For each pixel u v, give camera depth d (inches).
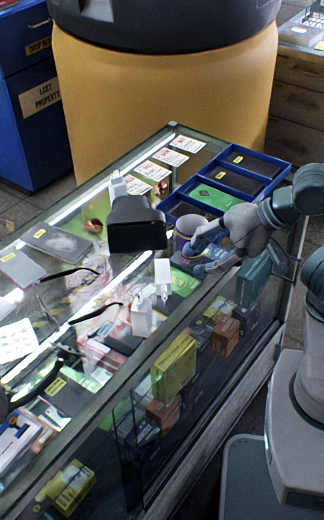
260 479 62.06
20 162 111.18
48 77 105.96
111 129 86.00
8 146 110.35
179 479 62.88
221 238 49.94
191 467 65.21
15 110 102.58
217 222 39.61
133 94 80.35
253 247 39.06
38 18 98.95
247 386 72.61
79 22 77.38
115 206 48.68
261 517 59.22
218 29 75.58
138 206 48.30
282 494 38.81
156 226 46.80
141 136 84.96
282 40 101.62
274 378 43.84
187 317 44.08
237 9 74.90
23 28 97.18
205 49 77.91
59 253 48.60
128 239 47.43
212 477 72.39
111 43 76.59
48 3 81.49
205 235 40.32
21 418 36.49
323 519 59.18
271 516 59.30
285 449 39.56
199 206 53.52
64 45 84.13
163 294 44.19
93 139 89.85
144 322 40.78
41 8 98.69
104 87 81.42
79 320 41.57
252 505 60.08
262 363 74.48
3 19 93.35
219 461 73.92
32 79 103.00
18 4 96.88
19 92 101.72
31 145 109.24
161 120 82.65
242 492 61.04
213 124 84.97
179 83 78.97
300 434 40.39
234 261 39.64
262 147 100.71
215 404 65.13
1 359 39.91
